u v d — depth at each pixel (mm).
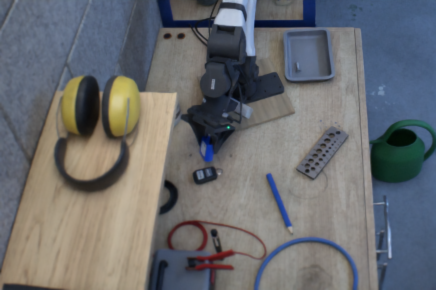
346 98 1644
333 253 1327
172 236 1353
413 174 2476
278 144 1539
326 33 1788
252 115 1591
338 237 1355
